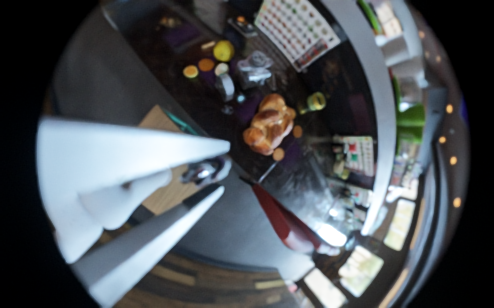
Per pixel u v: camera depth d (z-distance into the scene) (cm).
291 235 32.3
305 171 44.1
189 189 39.9
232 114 29.6
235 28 24.9
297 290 187.2
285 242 31.8
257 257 135.5
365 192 52.7
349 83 25.1
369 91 20.9
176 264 62.1
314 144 44.7
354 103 28.9
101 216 6.0
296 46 27.4
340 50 18.8
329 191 57.0
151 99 66.1
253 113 32.1
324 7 10.3
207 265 88.6
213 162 5.5
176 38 18.4
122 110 53.8
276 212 43.0
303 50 27.1
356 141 38.7
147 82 60.9
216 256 106.3
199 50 22.5
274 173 37.4
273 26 24.6
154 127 31.8
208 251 101.3
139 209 67.6
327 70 27.9
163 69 19.6
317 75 32.7
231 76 27.9
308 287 204.8
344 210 81.4
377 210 47.8
